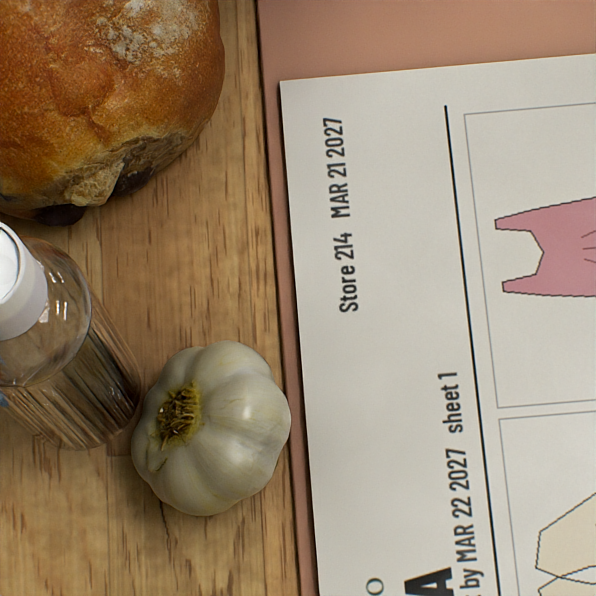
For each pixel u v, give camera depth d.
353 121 0.470
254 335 0.459
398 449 0.441
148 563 0.442
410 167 0.465
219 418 0.413
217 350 0.426
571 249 0.456
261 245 0.467
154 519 0.445
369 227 0.460
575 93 0.470
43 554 0.444
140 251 0.468
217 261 0.466
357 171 0.466
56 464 0.451
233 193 0.472
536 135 0.467
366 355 0.449
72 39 0.427
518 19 0.481
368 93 0.473
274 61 0.480
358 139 0.468
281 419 0.417
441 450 0.441
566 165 0.463
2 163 0.435
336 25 0.483
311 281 0.456
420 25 0.481
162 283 0.465
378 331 0.451
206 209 0.471
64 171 0.435
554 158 0.464
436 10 0.483
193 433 0.416
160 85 0.438
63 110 0.429
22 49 0.423
